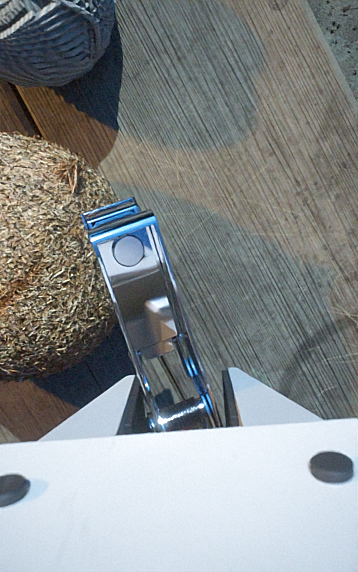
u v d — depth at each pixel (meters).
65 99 0.268
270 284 0.262
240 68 0.245
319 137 0.243
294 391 0.270
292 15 0.235
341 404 0.266
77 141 0.271
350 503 0.065
